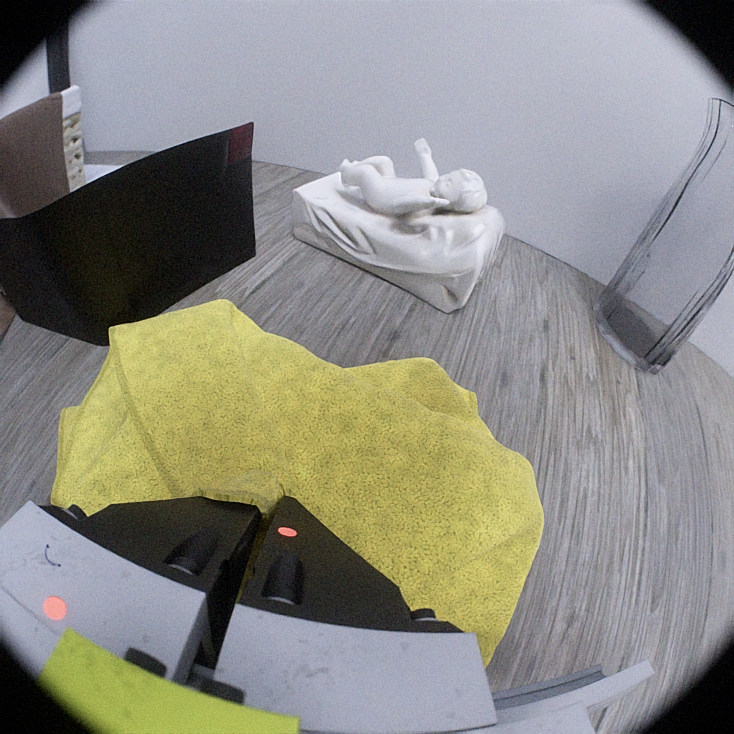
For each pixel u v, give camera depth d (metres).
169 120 0.317
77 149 0.232
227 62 0.239
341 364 0.163
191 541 0.060
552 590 0.104
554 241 0.263
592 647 0.084
